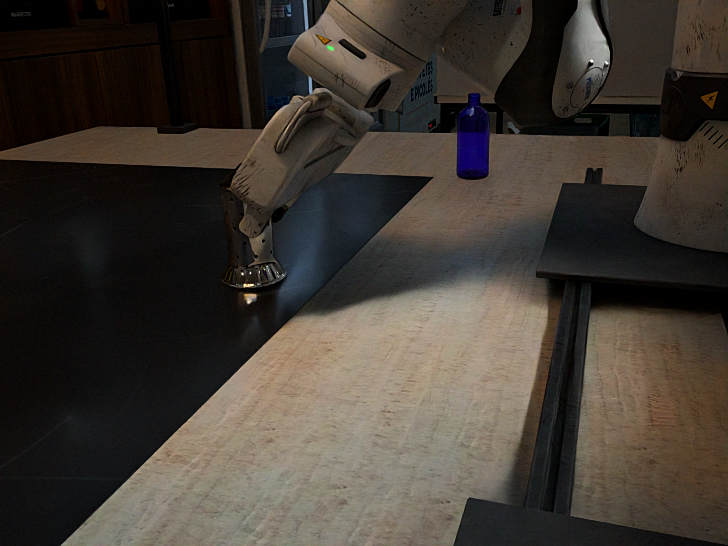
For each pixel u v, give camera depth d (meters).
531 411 0.410
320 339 0.510
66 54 1.674
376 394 0.435
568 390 0.393
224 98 2.367
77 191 0.964
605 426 0.393
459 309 0.550
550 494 0.316
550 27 0.478
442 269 0.633
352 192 0.901
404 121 4.215
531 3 0.474
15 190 0.984
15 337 0.531
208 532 0.326
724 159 0.558
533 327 0.515
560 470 0.326
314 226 0.768
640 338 0.492
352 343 0.502
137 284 0.625
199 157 1.159
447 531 0.320
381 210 0.818
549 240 0.616
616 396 0.422
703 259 0.558
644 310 0.535
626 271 0.541
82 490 0.357
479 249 0.680
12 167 1.137
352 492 0.348
